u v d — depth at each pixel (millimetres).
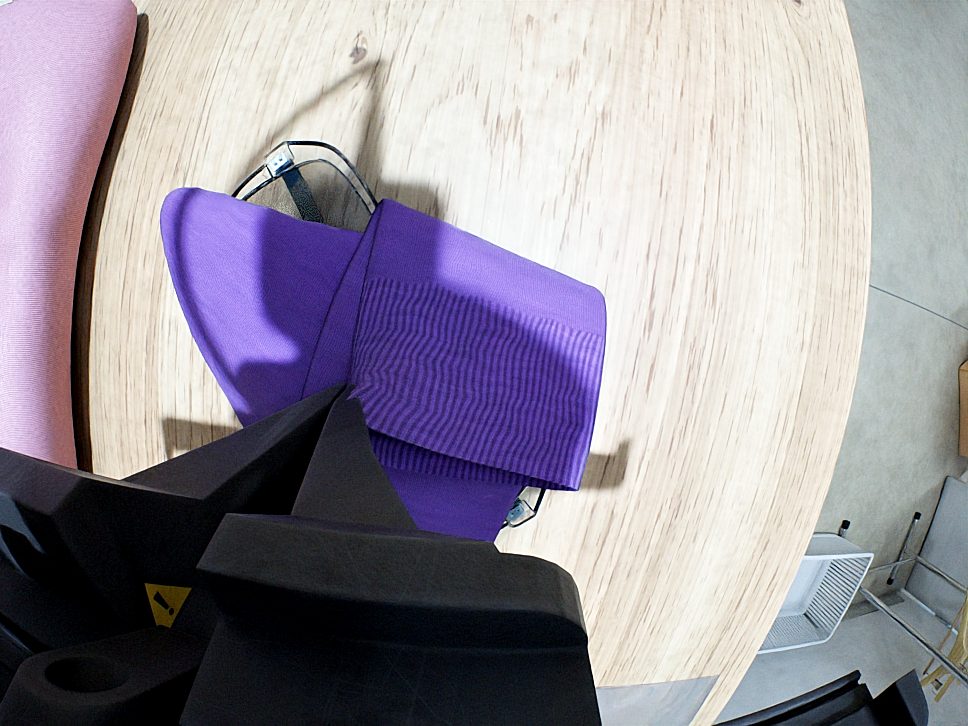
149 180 135
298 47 129
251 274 110
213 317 116
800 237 140
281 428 74
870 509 1074
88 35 88
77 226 122
